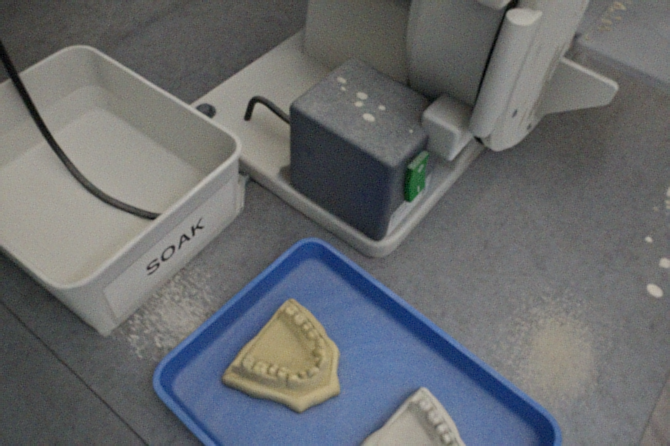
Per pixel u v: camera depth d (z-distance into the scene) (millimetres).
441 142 399
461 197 519
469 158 524
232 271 456
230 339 419
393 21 506
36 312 424
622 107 611
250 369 383
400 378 409
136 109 497
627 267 484
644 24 458
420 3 365
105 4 584
